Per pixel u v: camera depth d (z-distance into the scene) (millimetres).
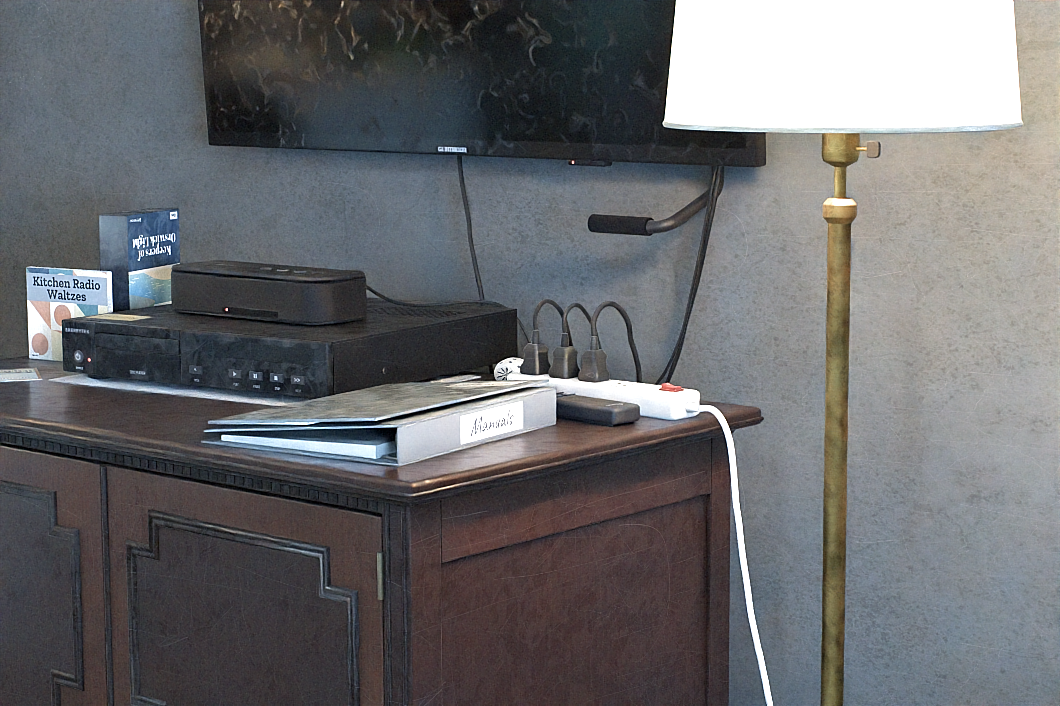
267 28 3231
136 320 2830
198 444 2394
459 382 2577
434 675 2275
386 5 3069
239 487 2408
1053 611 2607
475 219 3133
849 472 2771
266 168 3402
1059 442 2578
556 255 3043
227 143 3332
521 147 2955
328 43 3155
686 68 2093
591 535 2459
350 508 2297
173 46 3511
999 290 2607
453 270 3171
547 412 2494
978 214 2614
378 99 3110
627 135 2835
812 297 2779
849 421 2763
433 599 2264
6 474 2665
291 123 3233
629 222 2776
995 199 2598
